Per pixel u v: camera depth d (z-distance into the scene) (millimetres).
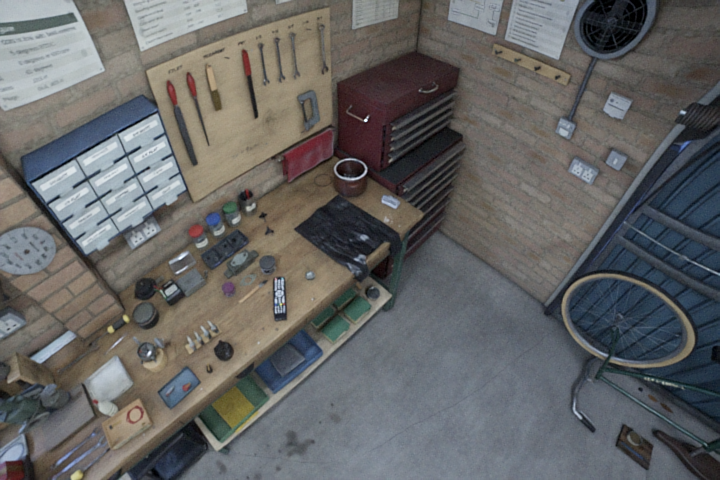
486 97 1856
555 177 1791
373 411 1926
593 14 1187
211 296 1399
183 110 1171
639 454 1640
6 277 897
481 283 2479
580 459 1654
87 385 1115
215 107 1241
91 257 1212
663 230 1426
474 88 1880
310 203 1738
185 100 1154
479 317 2303
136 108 978
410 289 2462
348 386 2027
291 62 1397
